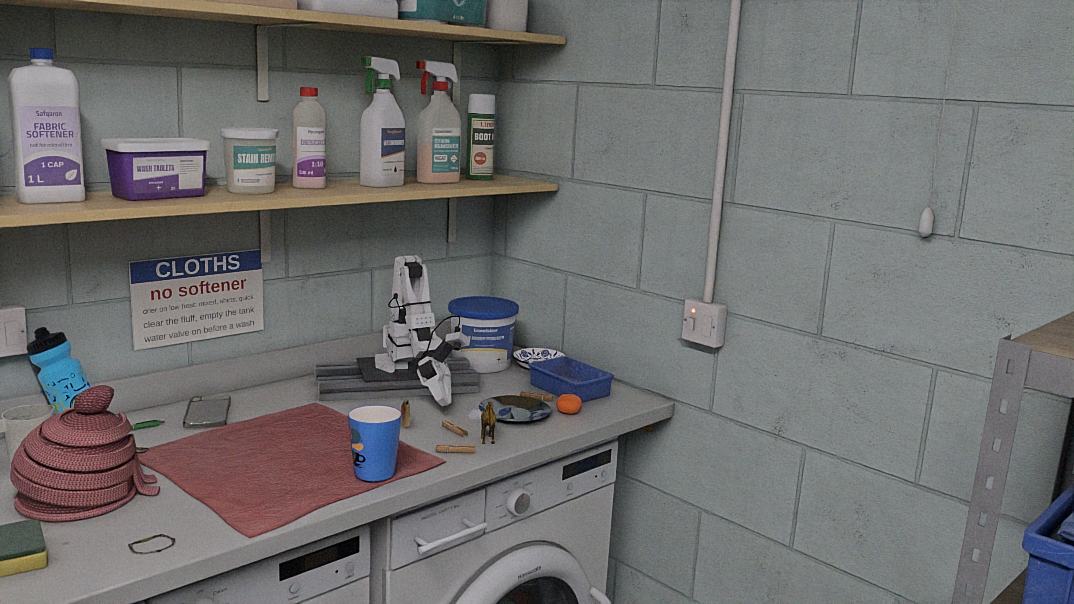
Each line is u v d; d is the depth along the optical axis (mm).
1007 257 1436
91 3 1385
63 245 1630
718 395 1891
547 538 1842
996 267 1451
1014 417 1061
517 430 1768
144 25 1649
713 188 1835
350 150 2008
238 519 1354
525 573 1743
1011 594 1288
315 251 1999
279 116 1873
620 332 2071
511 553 1760
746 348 1825
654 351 2004
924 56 1492
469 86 2204
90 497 1329
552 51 2116
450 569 1664
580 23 2041
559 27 2090
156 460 1543
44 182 1460
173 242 1771
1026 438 1449
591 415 1869
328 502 1424
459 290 2316
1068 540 1158
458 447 1644
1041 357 1033
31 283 1605
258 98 1827
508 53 2227
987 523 1099
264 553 1318
